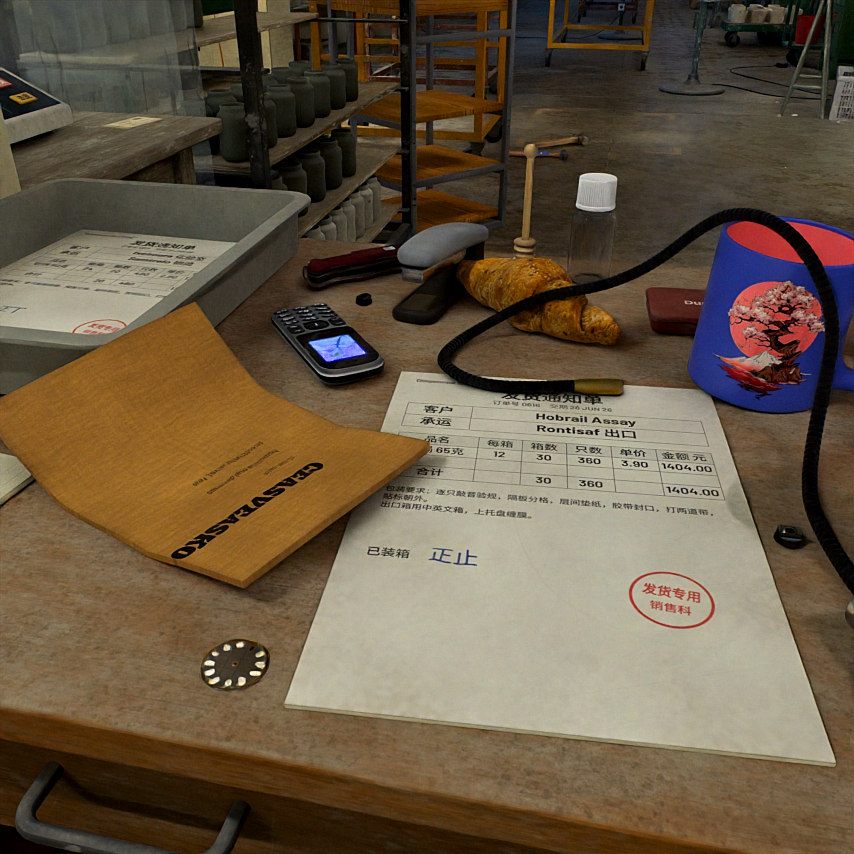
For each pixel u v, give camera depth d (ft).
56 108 4.140
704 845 0.935
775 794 0.983
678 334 2.122
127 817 1.348
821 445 1.659
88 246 2.577
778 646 1.175
